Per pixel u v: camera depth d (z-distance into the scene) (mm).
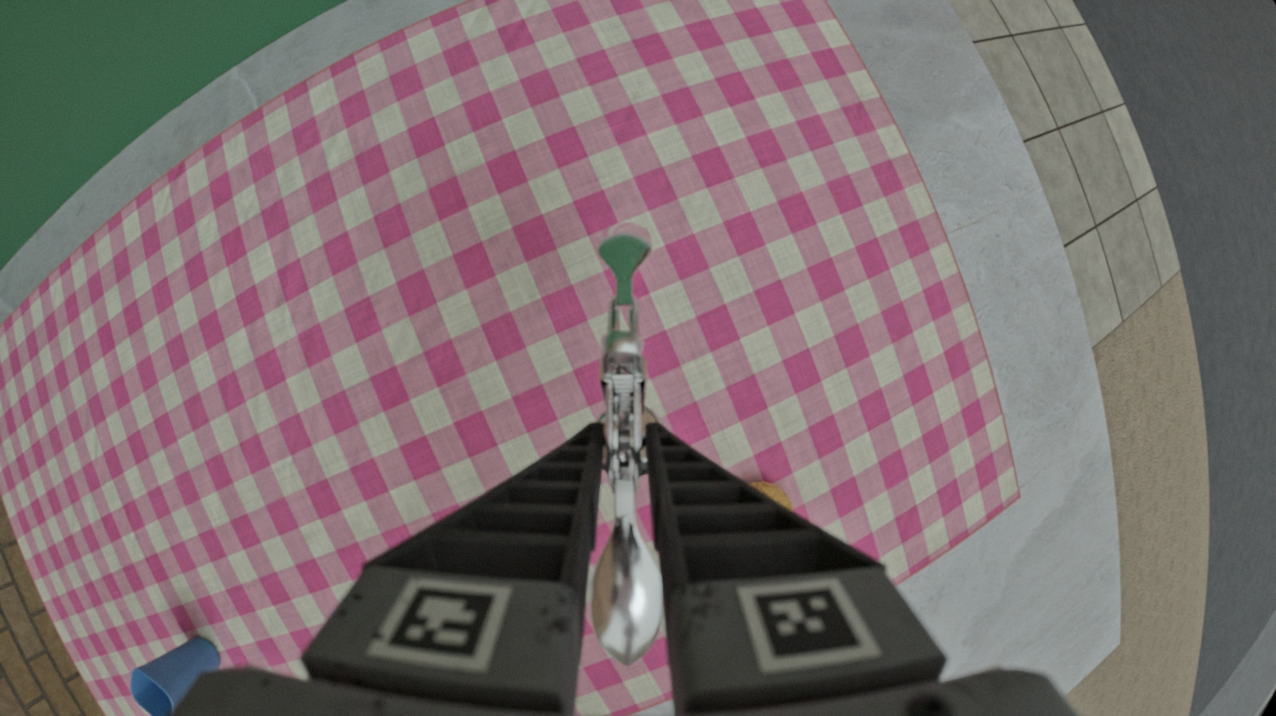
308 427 400
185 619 386
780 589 69
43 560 366
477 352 411
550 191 415
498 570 87
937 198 442
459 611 64
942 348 440
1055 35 1416
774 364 428
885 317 436
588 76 417
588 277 417
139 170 384
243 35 362
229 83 392
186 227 389
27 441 366
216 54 361
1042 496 454
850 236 433
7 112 225
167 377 387
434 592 67
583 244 417
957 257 444
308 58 399
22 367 366
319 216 401
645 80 420
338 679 52
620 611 132
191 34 318
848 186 433
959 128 445
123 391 382
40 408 369
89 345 378
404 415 407
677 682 61
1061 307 455
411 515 407
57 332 373
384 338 405
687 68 423
